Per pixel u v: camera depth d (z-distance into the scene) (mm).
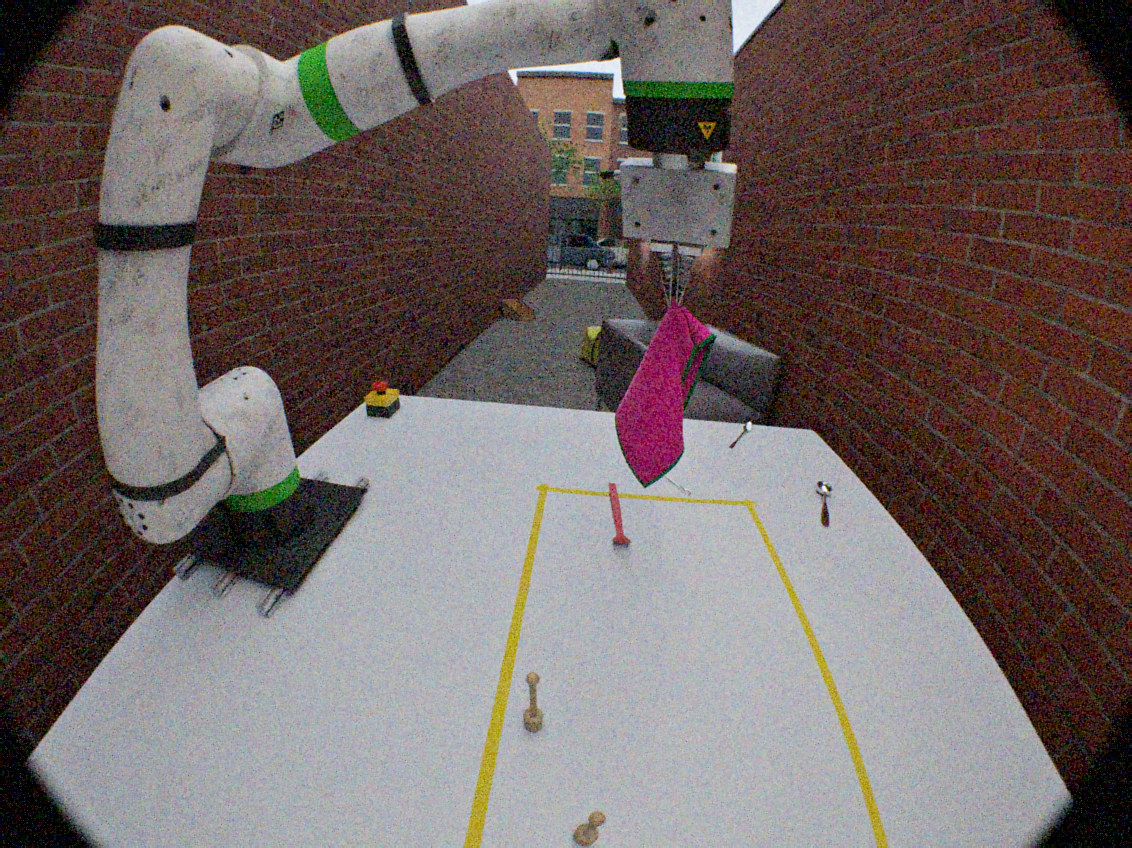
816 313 1494
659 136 303
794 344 1689
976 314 667
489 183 4231
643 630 481
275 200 1230
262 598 429
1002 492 569
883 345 1065
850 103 1054
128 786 146
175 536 314
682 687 403
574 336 4802
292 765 262
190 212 232
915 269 889
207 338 1035
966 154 591
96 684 223
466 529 643
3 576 284
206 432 367
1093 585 275
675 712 373
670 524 684
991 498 601
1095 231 278
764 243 2015
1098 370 320
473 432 953
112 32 299
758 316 2111
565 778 304
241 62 201
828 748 303
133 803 134
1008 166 465
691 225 382
